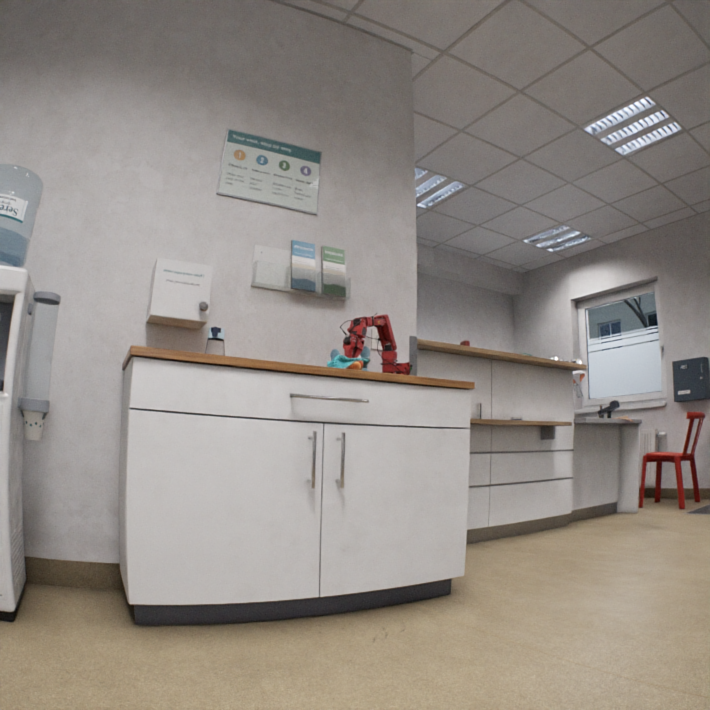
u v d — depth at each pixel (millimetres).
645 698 769
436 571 1677
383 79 2407
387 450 1648
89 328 1610
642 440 4402
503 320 6257
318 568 1475
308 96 2169
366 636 1323
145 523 1256
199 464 1355
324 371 1566
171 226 1799
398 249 2281
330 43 2281
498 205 4460
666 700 734
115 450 1600
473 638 1284
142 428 1293
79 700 735
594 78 2556
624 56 2296
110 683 845
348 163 2219
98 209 1666
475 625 1395
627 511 3518
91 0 1690
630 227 4596
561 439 3192
